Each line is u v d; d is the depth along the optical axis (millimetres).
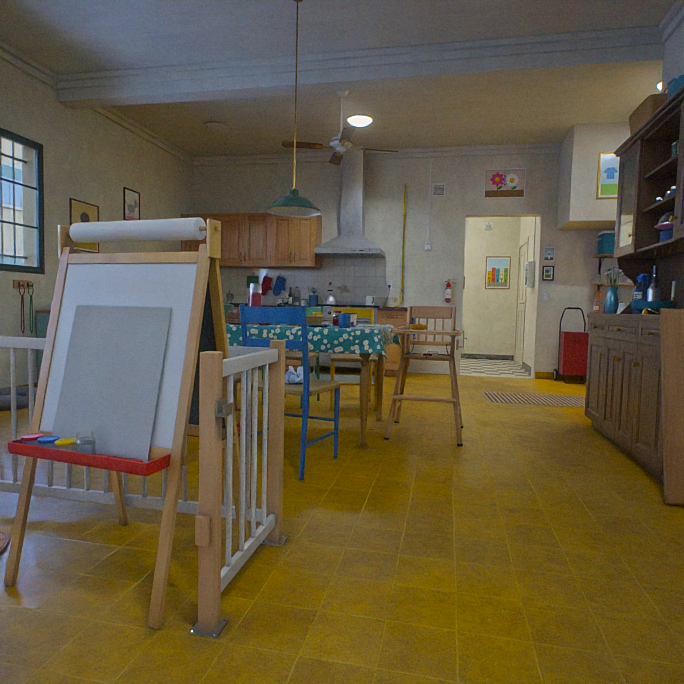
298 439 3404
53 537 1911
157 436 1486
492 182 6779
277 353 1850
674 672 1269
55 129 5010
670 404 2437
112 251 5922
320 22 3906
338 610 1494
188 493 2388
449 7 3672
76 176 5312
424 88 5028
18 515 1606
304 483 2560
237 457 1738
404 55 4273
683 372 2447
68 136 5182
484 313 9313
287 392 2689
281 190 7401
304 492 2436
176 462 1445
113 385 1557
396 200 7065
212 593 1369
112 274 1643
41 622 1405
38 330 4839
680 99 2830
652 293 3579
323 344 3173
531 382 6433
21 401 4131
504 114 5642
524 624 1449
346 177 6935
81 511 2154
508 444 3406
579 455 3184
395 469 2818
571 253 6634
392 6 3677
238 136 6594
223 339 1630
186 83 4725
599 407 3653
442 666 1270
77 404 1590
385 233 7123
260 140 6733
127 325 1582
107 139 5765
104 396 1561
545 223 6679
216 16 3859
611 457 3157
